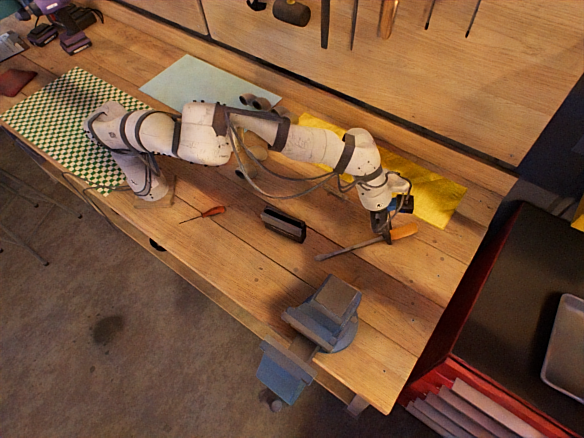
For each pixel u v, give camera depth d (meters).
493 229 1.290
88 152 1.300
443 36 0.869
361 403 1.228
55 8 1.490
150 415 1.642
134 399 1.681
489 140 0.996
